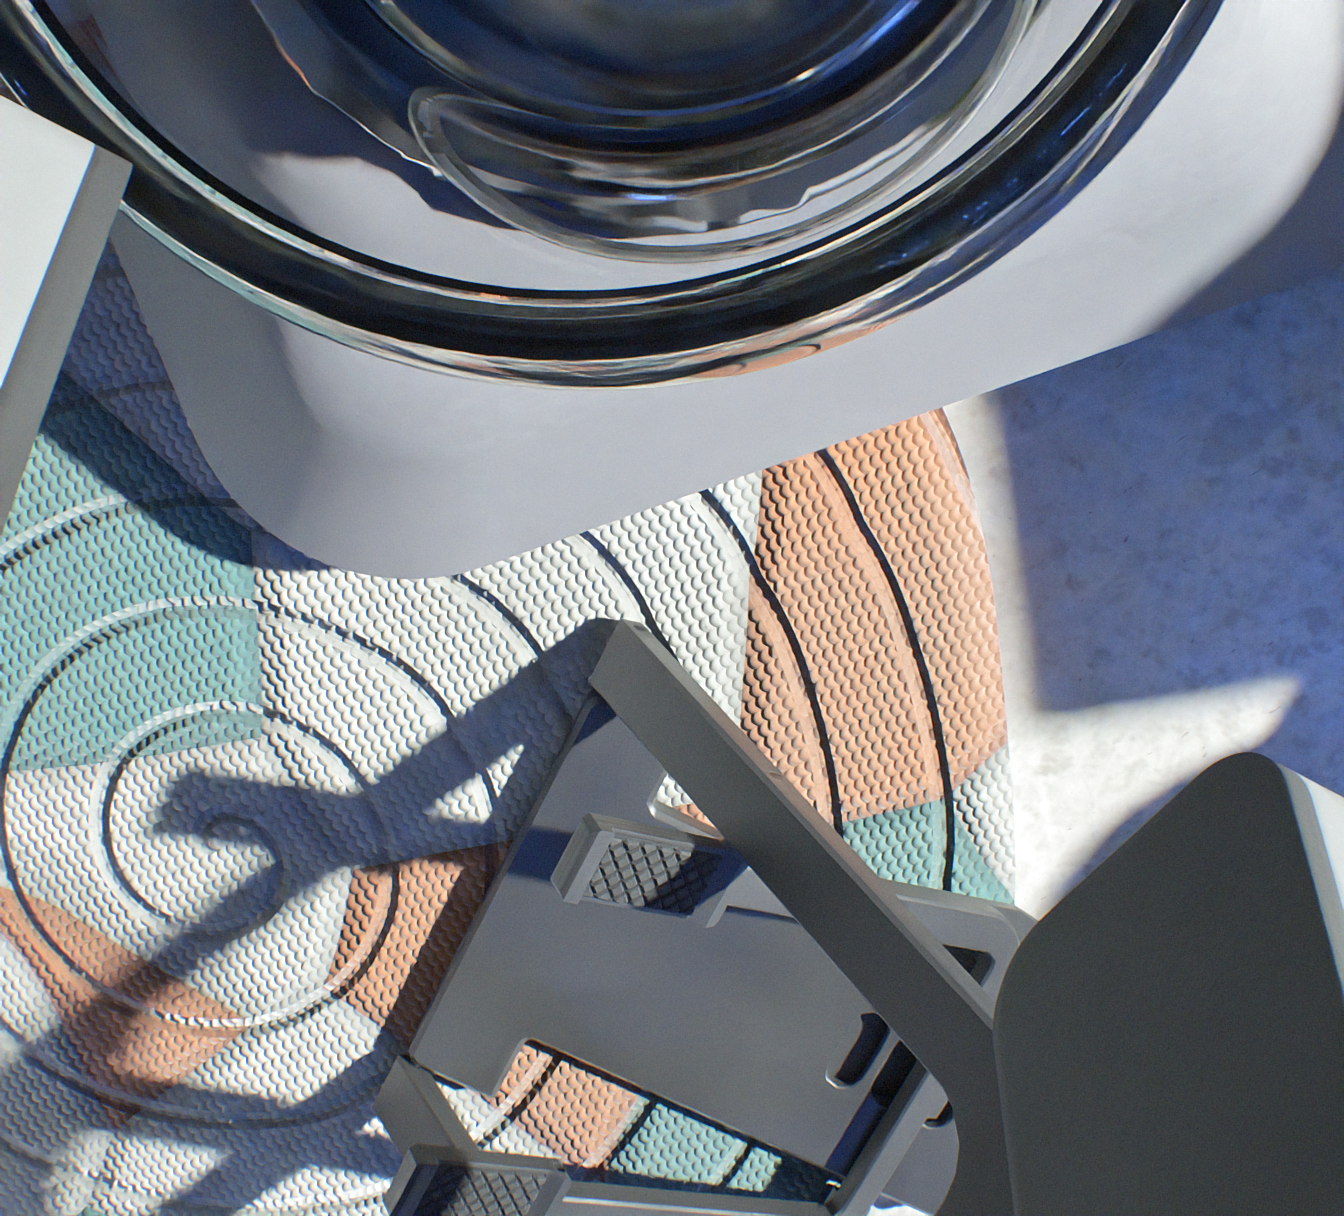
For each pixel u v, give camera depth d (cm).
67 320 7.6
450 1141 26.1
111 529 25.5
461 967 26.6
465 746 26.2
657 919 26.4
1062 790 26.4
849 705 25.8
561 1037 26.9
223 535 25.5
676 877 23.3
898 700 25.8
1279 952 9.9
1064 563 25.5
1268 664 25.8
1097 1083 10.7
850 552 25.3
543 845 26.1
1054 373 24.8
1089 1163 10.5
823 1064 26.9
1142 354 24.7
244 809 26.6
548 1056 27.4
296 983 27.3
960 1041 20.6
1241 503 25.2
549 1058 27.4
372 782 26.4
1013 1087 11.3
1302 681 25.8
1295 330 24.6
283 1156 28.0
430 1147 24.0
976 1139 20.2
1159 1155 10.0
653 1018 26.8
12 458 7.0
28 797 26.6
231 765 26.4
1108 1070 10.6
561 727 26.1
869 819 26.3
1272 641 25.7
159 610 25.8
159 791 26.5
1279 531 25.3
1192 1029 10.2
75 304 7.7
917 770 26.1
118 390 25.0
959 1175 20.3
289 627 25.8
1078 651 25.8
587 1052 26.9
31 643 26.0
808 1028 26.7
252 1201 28.3
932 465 24.9
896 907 21.7
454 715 26.1
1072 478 25.2
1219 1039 10.0
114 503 25.5
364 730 26.2
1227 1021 10.0
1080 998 11.1
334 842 26.6
